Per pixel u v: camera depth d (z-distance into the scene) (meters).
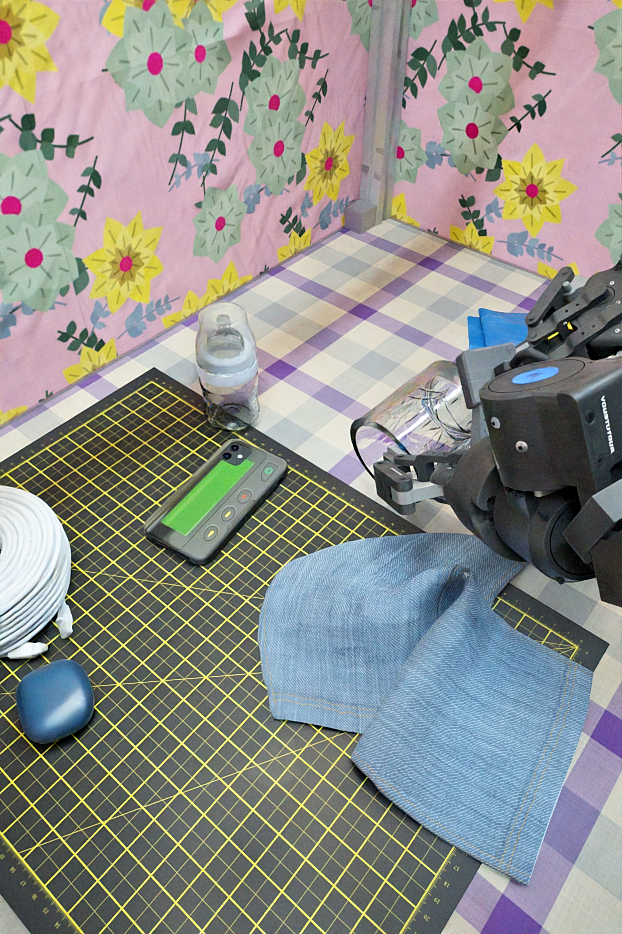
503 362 0.414
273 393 0.827
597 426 0.310
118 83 0.688
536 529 0.356
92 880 0.467
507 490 0.367
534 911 0.461
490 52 0.889
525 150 0.931
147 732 0.538
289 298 0.970
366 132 1.033
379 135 1.021
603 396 0.309
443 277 1.015
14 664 0.576
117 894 0.462
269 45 0.814
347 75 0.947
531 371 0.358
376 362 0.871
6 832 0.487
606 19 0.786
